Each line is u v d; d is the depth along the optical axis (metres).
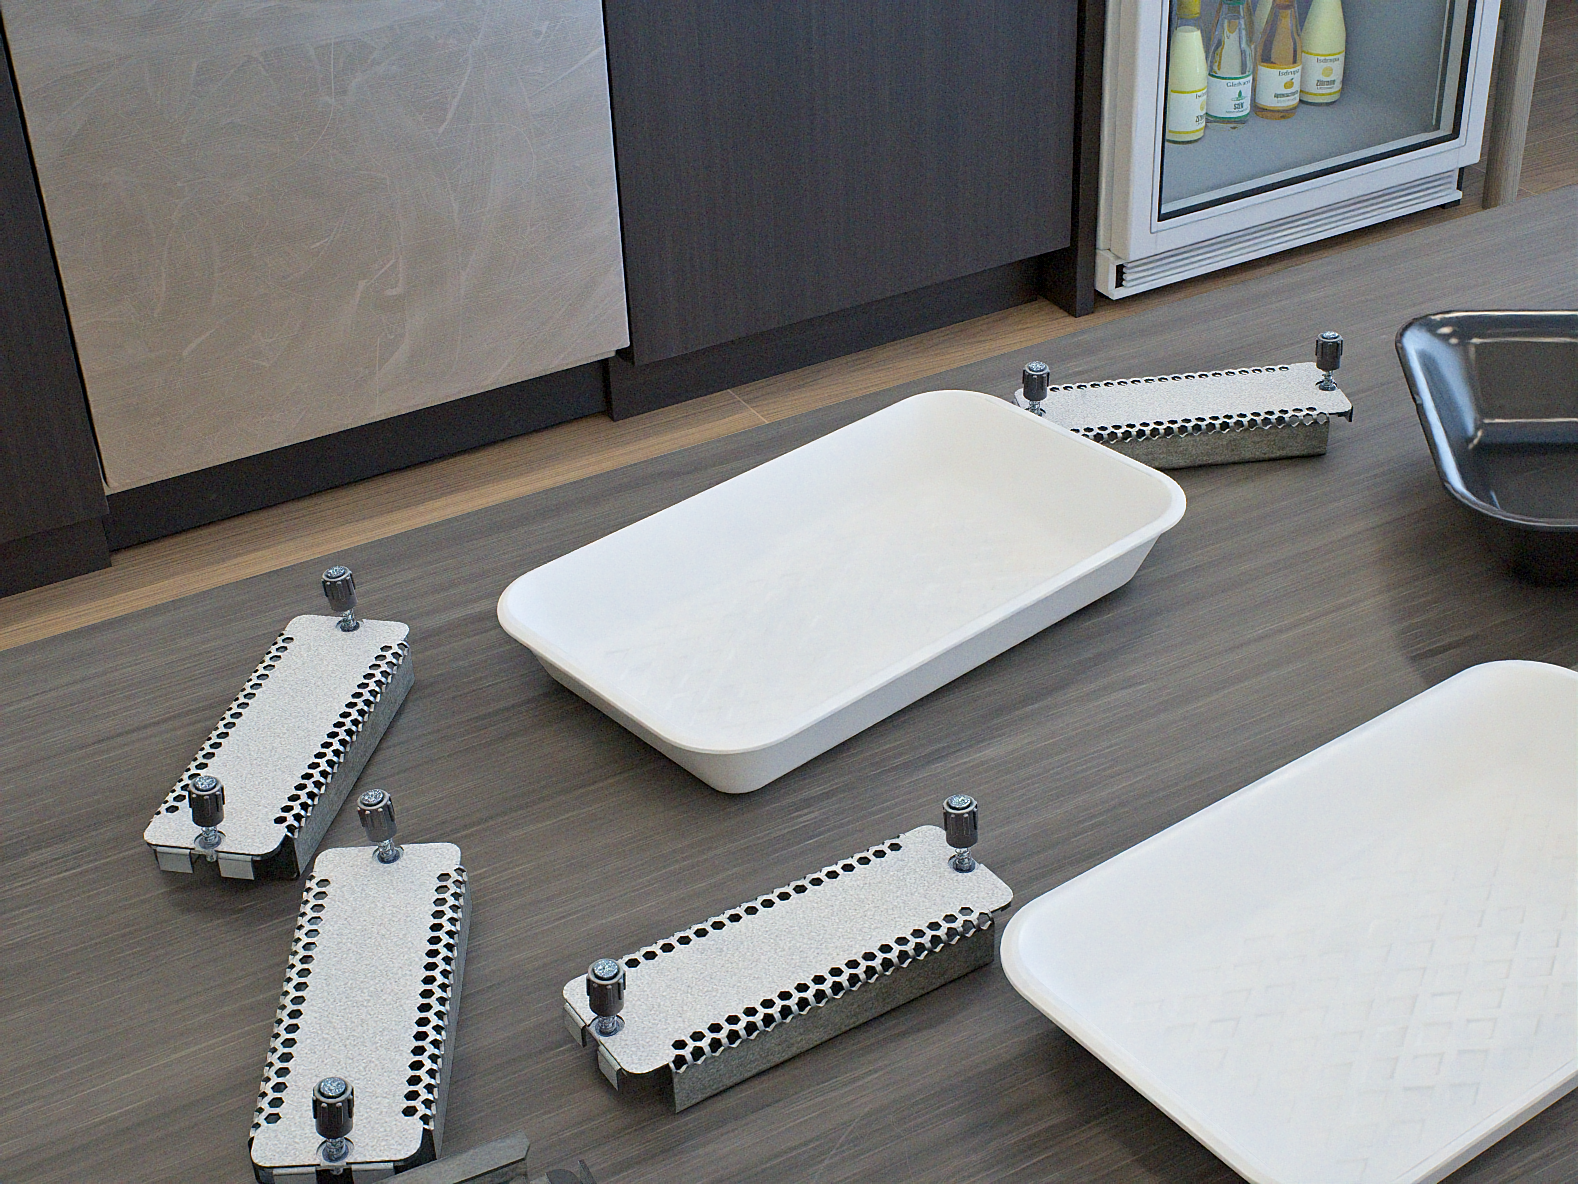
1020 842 0.638
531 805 0.660
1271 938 0.596
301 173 2.300
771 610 0.734
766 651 0.713
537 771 0.673
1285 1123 0.541
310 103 2.271
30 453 2.296
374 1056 0.551
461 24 2.311
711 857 0.637
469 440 2.642
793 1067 0.567
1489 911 0.598
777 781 0.665
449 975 0.578
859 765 0.670
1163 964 0.589
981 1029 0.576
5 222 2.177
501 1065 0.571
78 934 0.619
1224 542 0.768
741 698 0.693
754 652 0.712
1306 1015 0.570
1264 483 0.800
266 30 2.215
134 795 0.670
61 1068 0.575
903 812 0.651
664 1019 0.558
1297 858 0.615
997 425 0.793
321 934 0.589
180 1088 0.568
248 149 2.261
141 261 2.259
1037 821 0.646
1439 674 0.699
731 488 0.755
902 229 2.708
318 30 2.240
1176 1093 0.515
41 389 2.271
